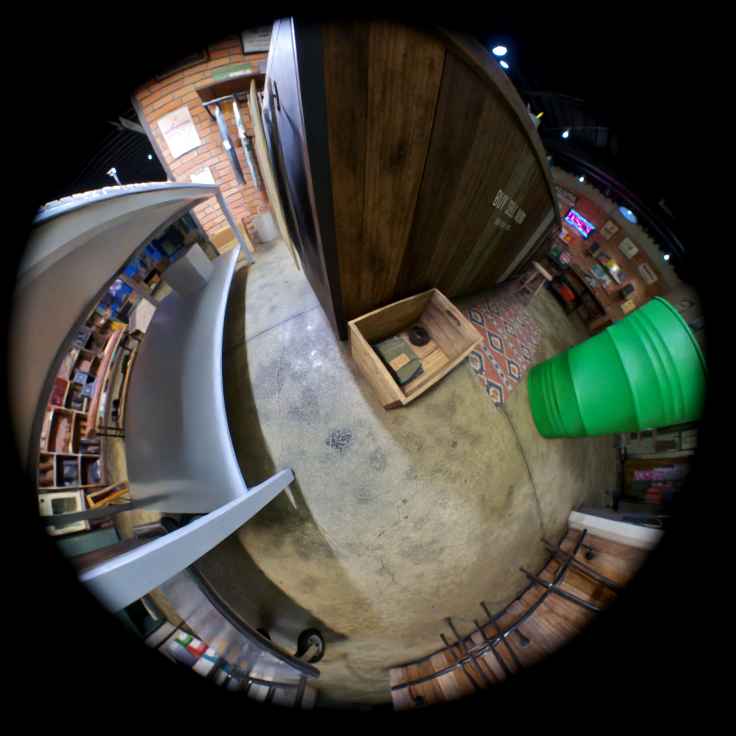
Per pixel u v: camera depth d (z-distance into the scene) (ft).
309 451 1.606
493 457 1.455
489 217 0.821
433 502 1.292
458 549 0.865
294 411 1.806
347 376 2.008
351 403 1.862
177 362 1.248
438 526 1.117
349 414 1.805
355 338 1.447
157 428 0.845
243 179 1.714
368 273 1.156
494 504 1.115
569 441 1.190
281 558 0.862
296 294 2.690
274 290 2.784
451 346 1.903
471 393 1.887
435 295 1.714
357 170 0.384
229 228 2.586
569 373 0.966
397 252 1.051
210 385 1.143
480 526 0.989
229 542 0.819
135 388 1.008
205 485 0.721
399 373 1.761
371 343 2.120
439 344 2.126
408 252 1.081
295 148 0.265
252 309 2.572
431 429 1.708
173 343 1.389
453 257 1.346
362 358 1.592
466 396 1.872
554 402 1.194
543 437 1.418
